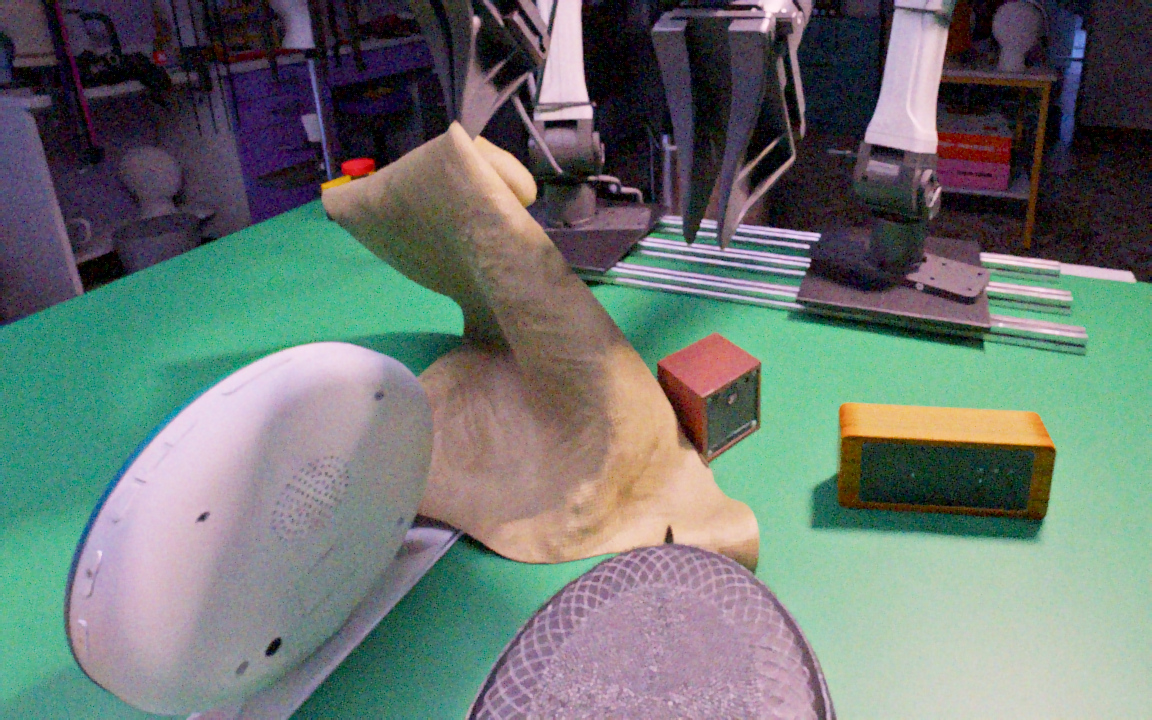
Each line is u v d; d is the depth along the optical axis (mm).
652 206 920
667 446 469
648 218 857
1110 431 533
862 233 839
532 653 293
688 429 497
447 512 438
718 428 497
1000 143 2722
